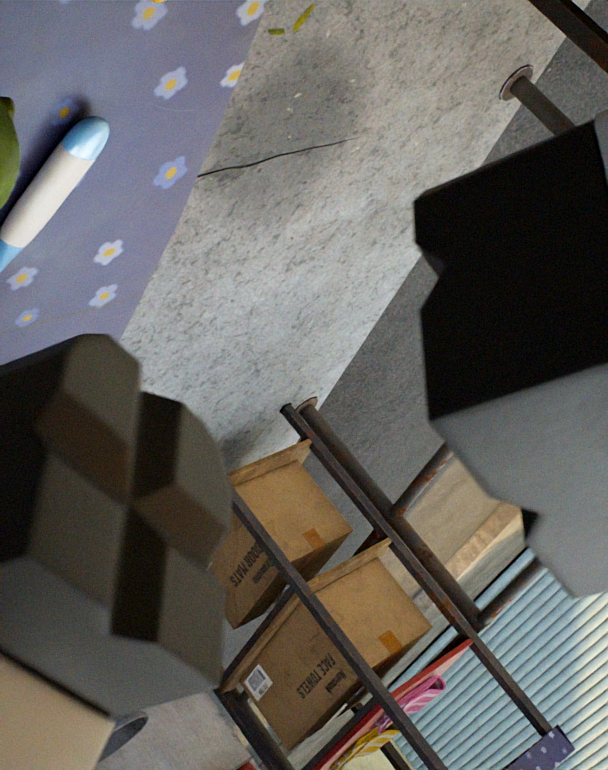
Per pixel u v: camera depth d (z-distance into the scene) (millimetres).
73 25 438
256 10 503
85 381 66
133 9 452
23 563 57
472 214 54
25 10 417
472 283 51
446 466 5226
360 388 3550
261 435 3298
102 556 62
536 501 52
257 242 2366
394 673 9558
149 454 71
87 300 600
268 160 2141
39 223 502
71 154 479
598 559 56
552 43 2526
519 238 51
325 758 2934
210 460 76
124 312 635
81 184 519
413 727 2688
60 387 63
